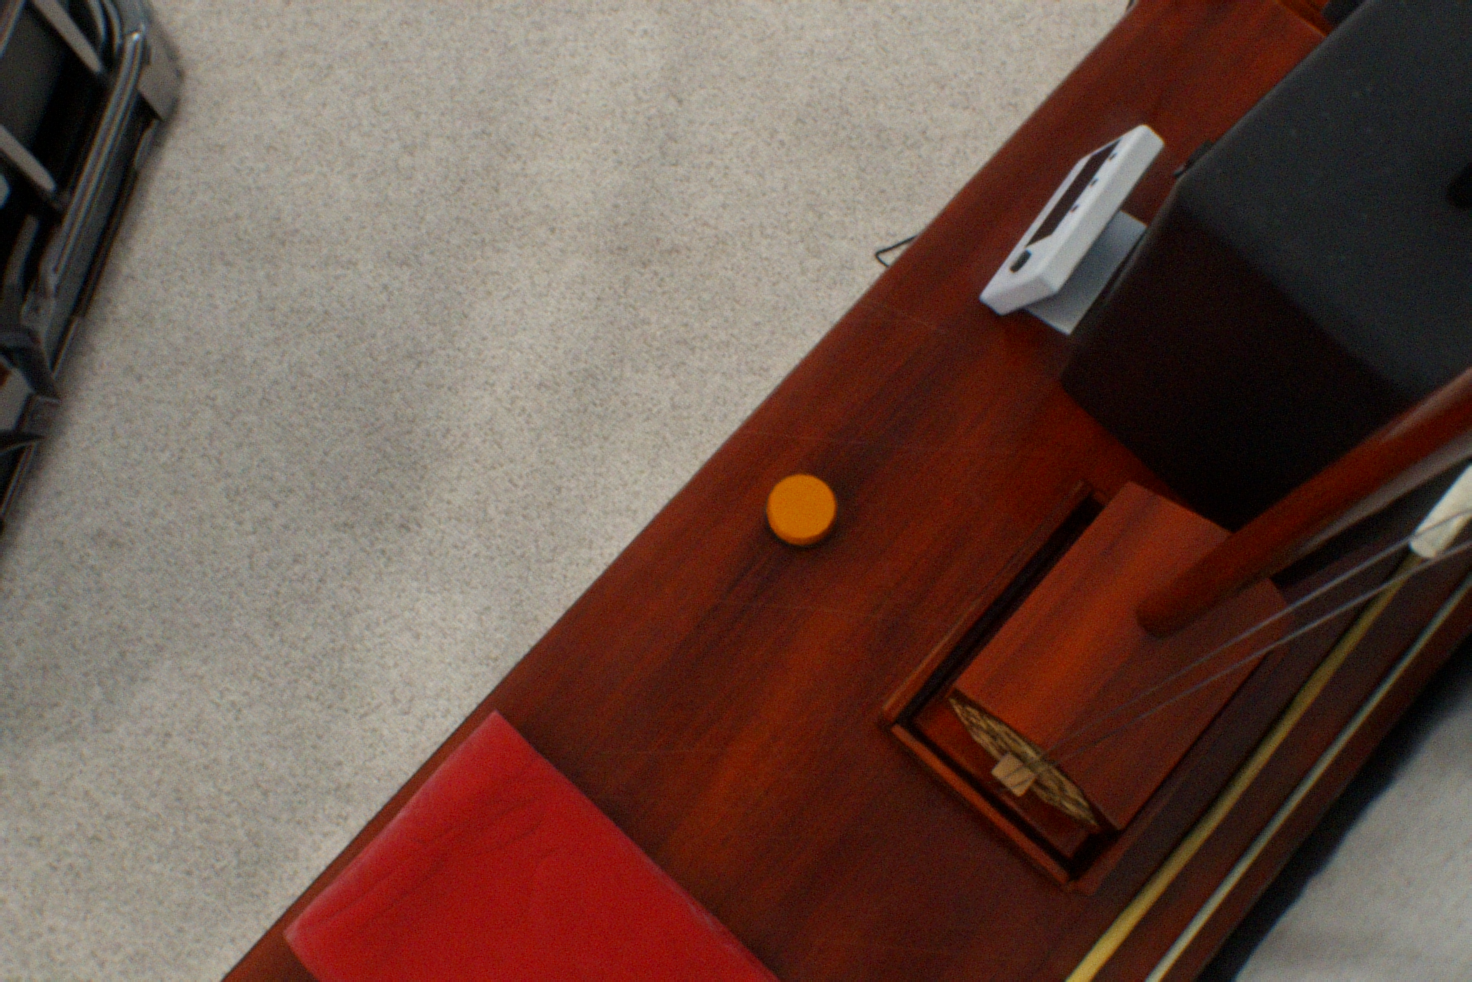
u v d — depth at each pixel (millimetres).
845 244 1667
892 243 1667
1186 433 713
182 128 1711
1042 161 832
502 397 1623
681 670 759
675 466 1601
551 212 1681
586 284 1657
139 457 1608
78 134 1581
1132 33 853
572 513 1588
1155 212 823
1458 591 759
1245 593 640
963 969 720
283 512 1591
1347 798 806
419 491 1596
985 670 642
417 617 1560
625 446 1607
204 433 1615
